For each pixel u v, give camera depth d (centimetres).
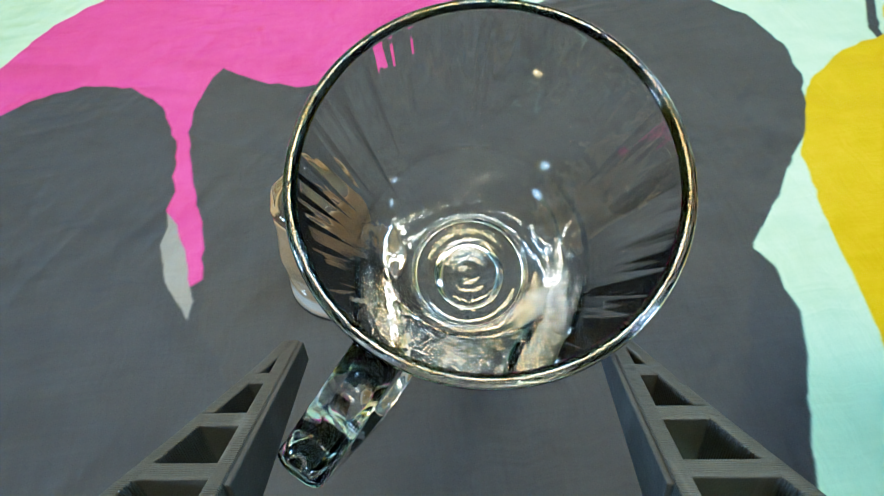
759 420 24.2
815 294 27.6
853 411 24.2
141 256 32.2
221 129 38.5
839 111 35.1
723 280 28.5
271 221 32.9
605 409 25.0
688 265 29.2
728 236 30.1
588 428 24.5
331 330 28.4
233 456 8.2
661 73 38.6
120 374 27.8
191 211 34.1
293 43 44.1
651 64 39.3
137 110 40.4
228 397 9.7
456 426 25.0
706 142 34.4
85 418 26.5
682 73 38.4
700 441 8.6
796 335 26.4
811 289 27.8
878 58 37.9
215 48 44.5
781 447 23.5
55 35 47.4
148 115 40.0
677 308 27.7
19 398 27.4
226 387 27.0
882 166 32.2
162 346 28.6
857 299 27.3
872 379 24.9
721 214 31.0
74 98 41.9
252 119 38.9
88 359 28.4
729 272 28.7
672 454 7.6
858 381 24.9
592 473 23.4
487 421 25.0
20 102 42.1
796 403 24.5
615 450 23.9
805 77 37.3
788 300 27.5
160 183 35.7
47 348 29.0
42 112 41.1
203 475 7.9
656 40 40.9
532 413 25.1
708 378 25.5
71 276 31.7
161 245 32.6
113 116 40.2
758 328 26.8
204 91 41.2
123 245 32.8
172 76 42.6
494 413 25.2
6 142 39.3
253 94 40.5
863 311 26.9
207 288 30.5
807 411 24.3
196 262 31.7
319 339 28.2
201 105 40.2
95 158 37.6
